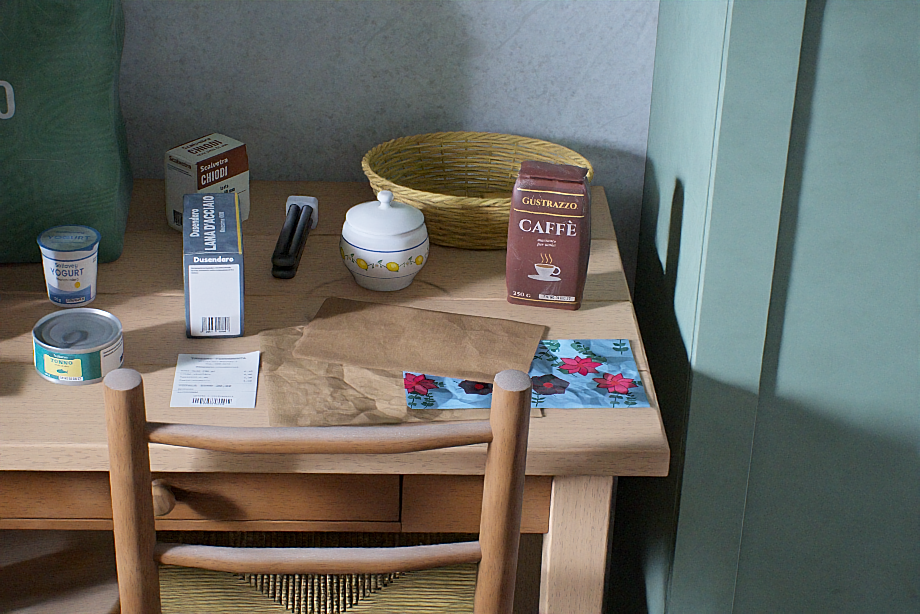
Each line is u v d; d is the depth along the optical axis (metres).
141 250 2.198
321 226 2.268
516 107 2.358
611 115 2.365
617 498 2.601
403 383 1.958
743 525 2.144
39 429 1.861
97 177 2.103
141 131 2.349
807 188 1.962
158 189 2.341
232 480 1.926
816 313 2.027
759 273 1.995
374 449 1.773
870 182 1.962
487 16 2.303
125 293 2.108
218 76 2.320
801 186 1.961
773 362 2.052
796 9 1.867
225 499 1.936
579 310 2.109
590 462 1.871
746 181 1.947
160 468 1.856
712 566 2.158
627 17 2.309
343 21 2.297
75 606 2.136
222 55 2.308
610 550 2.653
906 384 2.070
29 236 2.125
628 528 2.495
